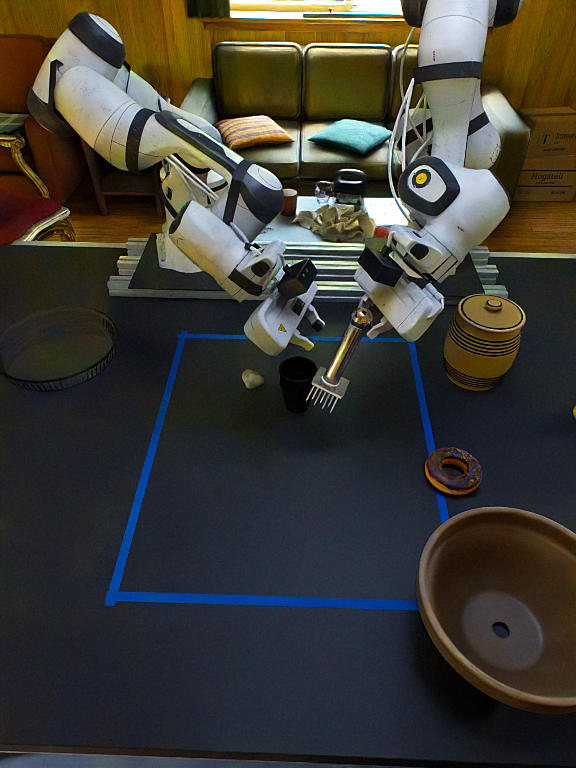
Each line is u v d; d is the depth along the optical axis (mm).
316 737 760
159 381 1271
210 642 850
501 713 784
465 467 1070
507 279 1591
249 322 955
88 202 3577
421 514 1019
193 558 952
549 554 872
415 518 1013
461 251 927
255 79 3307
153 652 839
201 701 791
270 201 963
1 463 1097
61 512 1016
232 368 1305
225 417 1191
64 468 1089
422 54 947
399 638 857
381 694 800
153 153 963
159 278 1496
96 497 1040
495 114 3090
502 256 1688
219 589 912
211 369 1302
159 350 1351
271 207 969
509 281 1583
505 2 989
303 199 2664
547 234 3322
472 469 1054
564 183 3559
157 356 1334
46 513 1014
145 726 768
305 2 3384
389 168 1044
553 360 1335
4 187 3205
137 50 3494
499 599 894
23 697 794
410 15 1042
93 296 1513
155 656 835
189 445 1134
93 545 968
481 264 1644
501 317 1160
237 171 950
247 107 3378
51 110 995
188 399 1230
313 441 1144
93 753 771
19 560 947
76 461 1102
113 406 1212
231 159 957
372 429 1169
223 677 815
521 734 766
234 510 1022
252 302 1499
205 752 751
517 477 1082
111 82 963
